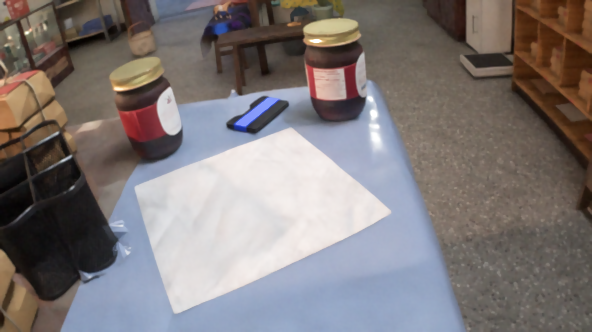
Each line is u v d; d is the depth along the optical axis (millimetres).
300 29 2813
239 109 656
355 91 544
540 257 1455
